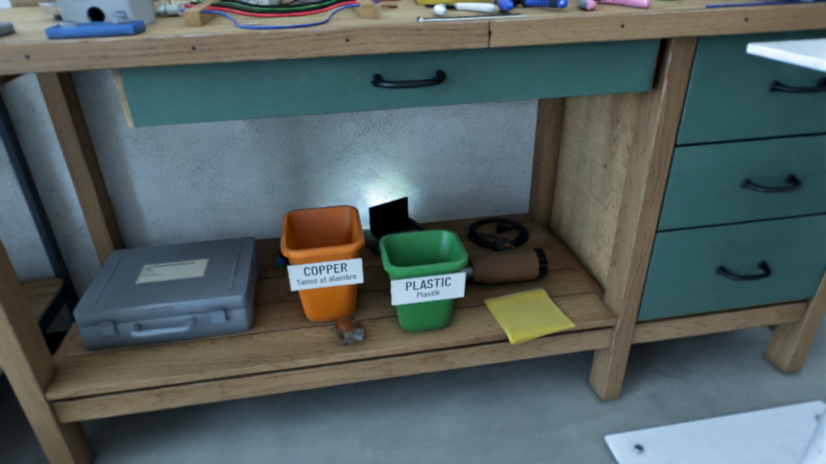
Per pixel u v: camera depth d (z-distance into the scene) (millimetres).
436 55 843
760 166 1045
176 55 735
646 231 1071
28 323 986
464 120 1482
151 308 1095
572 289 1270
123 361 1086
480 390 1327
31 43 700
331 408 1287
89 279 1511
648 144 995
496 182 1587
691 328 1233
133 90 793
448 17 805
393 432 1220
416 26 770
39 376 1004
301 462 1155
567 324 1148
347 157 1474
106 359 1092
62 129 1244
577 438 1193
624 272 1123
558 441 1187
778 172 1059
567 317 1171
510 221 1571
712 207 1071
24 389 997
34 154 1334
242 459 1165
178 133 1369
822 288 1231
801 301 1262
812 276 1207
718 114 976
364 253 1442
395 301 1082
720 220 1090
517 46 858
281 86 826
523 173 1588
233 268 1208
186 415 1279
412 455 1164
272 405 1300
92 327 1093
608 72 904
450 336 1130
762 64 945
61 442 1068
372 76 839
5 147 1290
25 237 1426
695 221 1080
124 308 1086
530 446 1177
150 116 814
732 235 1113
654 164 1002
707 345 1452
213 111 826
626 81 917
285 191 1489
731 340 1468
